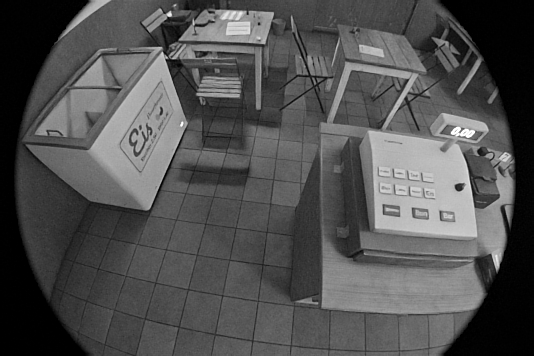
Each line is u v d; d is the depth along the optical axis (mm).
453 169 627
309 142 2141
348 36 1852
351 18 3395
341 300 601
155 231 1631
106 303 1339
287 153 2061
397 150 652
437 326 1279
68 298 1324
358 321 1327
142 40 2109
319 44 3247
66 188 1488
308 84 2654
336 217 740
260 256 1552
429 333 1260
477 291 593
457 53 2535
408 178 616
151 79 1465
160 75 1569
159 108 1630
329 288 619
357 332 1292
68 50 1279
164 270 1481
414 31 3140
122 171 1304
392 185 611
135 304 1351
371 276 637
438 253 564
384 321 1322
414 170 627
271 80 2682
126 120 1278
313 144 2127
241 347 1247
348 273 642
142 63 1404
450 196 597
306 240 1033
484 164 727
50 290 1313
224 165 1974
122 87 1257
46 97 1199
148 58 1431
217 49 1849
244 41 1736
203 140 2131
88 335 1209
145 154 1531
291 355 1226
